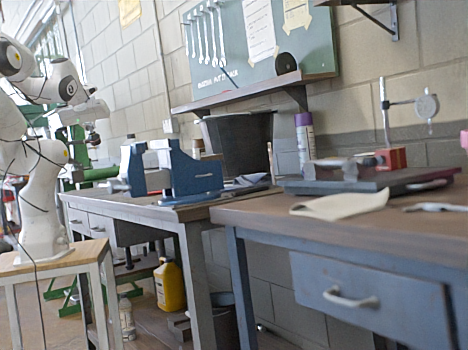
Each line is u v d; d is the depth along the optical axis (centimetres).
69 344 333.4
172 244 365.3
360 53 182.8
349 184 130.1
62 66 210.8
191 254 160.6
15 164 184.4
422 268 92.5
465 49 149.3
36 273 173.0
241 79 245.1
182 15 288.9
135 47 369.5
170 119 323.8
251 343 157.6
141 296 414.8
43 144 182.8
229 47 250.4
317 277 117.9
